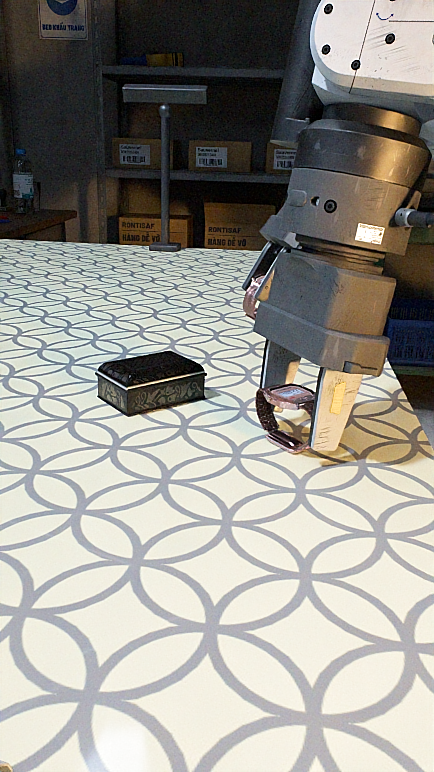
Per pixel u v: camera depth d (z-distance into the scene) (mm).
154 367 548
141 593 324
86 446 479
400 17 361
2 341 723
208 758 239
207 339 756
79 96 2981
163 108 1297
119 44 2863
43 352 690
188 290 1011
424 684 275
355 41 375
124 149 2727
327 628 305
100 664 280
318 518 395
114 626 302
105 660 282
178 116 2969
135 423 521
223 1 2801
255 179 2599
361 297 420
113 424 518
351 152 398
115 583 331
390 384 628
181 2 2817
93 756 238
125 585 330
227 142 2676
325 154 406
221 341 750
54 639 293
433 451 489
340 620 310
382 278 425
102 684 270
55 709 257
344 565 351
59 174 3105
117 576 336
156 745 243
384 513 403
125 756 239
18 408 543
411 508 410
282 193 3039
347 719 257
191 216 2928
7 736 245
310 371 657
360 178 399
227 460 464
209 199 2913
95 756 238
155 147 2706
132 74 2515
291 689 270
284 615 312
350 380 442
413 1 357
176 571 342
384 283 425
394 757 242
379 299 427
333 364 417
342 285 413
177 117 2971
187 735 248
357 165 398
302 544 368
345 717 258
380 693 270
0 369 635
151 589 327
